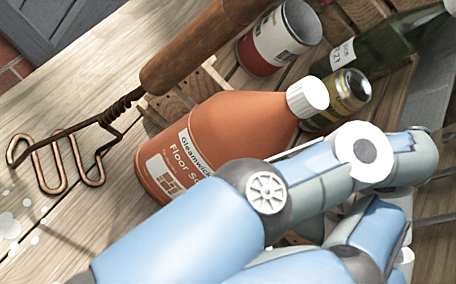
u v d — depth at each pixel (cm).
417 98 99.4
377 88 82.0
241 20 28.0
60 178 49.7
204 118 44.7
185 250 16.0
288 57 67.8
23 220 46.5
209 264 16.0
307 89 38.5
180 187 51.5
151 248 16.1
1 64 143.7
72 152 51.9
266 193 18.0
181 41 31.2
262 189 18.1
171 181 51.7
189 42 30.7
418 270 58.9
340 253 18.1
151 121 59.4
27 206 47.1
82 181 51.5
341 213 27.8
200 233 16.5
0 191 46.2
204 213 17.2
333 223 29.3
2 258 44.4
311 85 39.0
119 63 59.6
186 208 17.6
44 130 50.9
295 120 40.9
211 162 46.4
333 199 20.2
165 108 56.6
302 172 19.9
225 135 43.6
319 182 19.6
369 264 17.7
